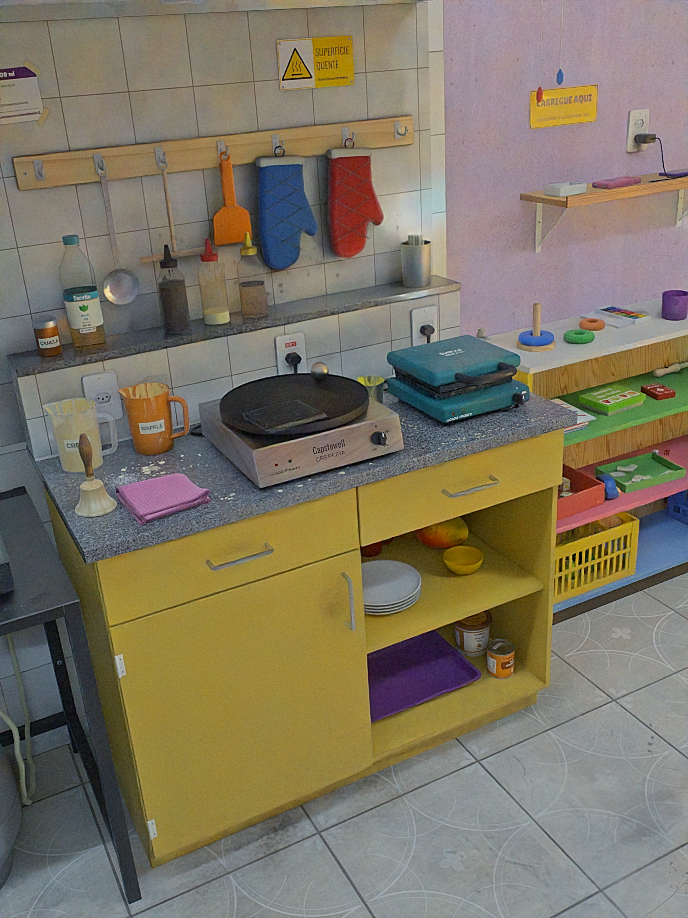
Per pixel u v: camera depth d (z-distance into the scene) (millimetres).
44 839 2225
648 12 2598
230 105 2136
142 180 2102
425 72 2335
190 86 2080
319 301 2346
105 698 2121
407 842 2149
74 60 1952
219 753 2012
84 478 1968
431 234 2506
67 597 1721
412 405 2190
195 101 2097
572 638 2831
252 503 1810
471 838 2148
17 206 1999
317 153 2258
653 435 3199
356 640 2085
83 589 1988
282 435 1884
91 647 2126
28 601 1716
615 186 2581
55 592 1740
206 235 2216
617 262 2864
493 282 2670
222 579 1861
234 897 2039
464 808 2233
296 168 2208
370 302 2327
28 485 2230
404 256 2398
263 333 2226
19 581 1785
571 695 2588
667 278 2987
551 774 2318
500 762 2367
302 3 2121
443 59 2352
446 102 2402
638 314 2784
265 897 2034
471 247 2593
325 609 2012
